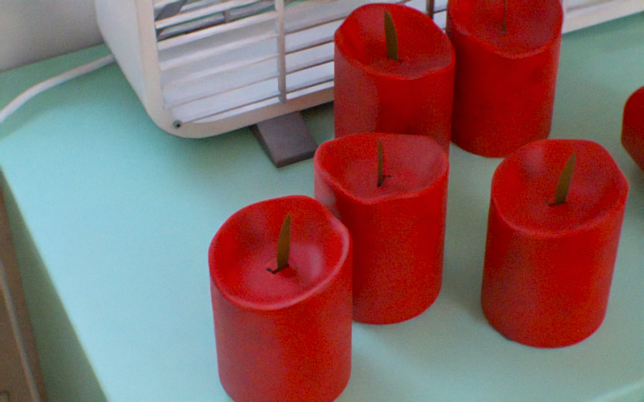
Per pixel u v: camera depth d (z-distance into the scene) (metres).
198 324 0.839
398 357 0.818
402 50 0.903
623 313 0.840
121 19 0.898
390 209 0.774
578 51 1.036
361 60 0.891
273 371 0.757
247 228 0.769
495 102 0.914
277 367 0.755
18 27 1.020
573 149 0.805
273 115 0.957
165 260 0.879
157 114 0.913
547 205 0.793
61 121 0.983
